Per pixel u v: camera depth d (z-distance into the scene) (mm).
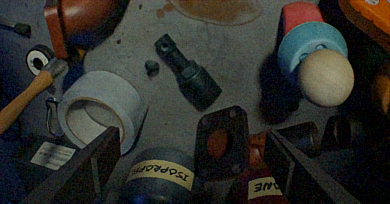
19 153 383
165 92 353
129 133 337
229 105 351
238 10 281
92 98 314
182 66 301
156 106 367
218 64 321
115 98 315
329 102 192
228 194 449
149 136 399
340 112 332
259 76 322
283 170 91
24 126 434
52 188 60
